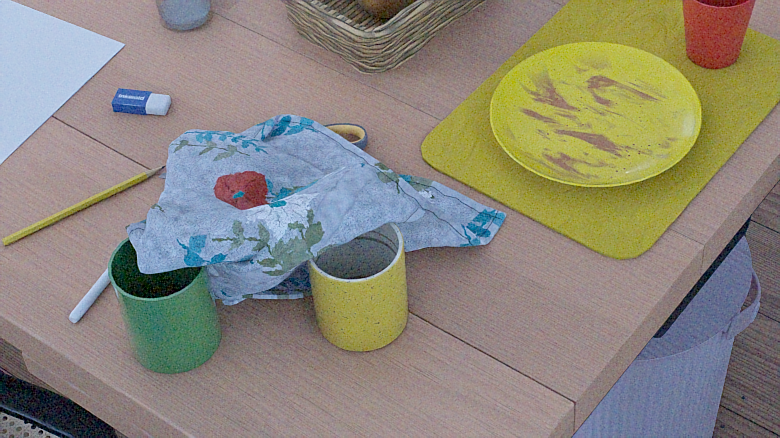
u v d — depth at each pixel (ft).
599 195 4.765
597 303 4.497
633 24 5.289
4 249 4.787
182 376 4.413
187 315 4.264
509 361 4.377
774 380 7.295
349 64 5.261
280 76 5.243
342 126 5.000
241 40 5.380
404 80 5.191
